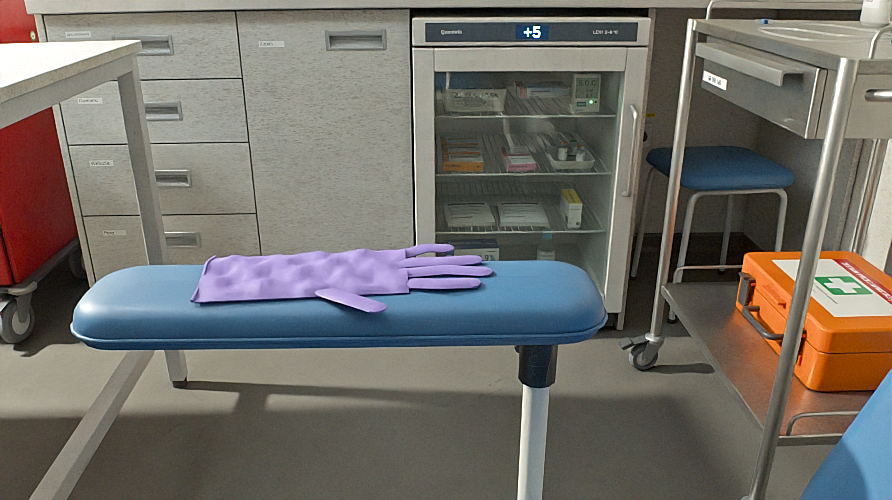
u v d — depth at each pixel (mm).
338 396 1693
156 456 1487
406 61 1671
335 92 1695
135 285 584
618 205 1793
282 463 1468
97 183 1766
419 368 1807
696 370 1790
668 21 2208
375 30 1640
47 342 1928
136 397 1687
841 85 932
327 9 1632
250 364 1826
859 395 1264
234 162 1755
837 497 541
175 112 1717
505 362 1832
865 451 532
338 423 1595
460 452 1501
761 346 1429
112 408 1293
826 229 1940
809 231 1017
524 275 600
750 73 1150
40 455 1485
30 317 1976
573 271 614
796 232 2103
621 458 1479
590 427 1578
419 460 1477
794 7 1613
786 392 1116
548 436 1549
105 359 1847
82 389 1717
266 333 552
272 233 1830
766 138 2282
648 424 1586
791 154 2124
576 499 1367
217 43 1644
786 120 1103
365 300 548
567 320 556
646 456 1484
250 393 1705
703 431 1560
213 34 1636
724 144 2366
